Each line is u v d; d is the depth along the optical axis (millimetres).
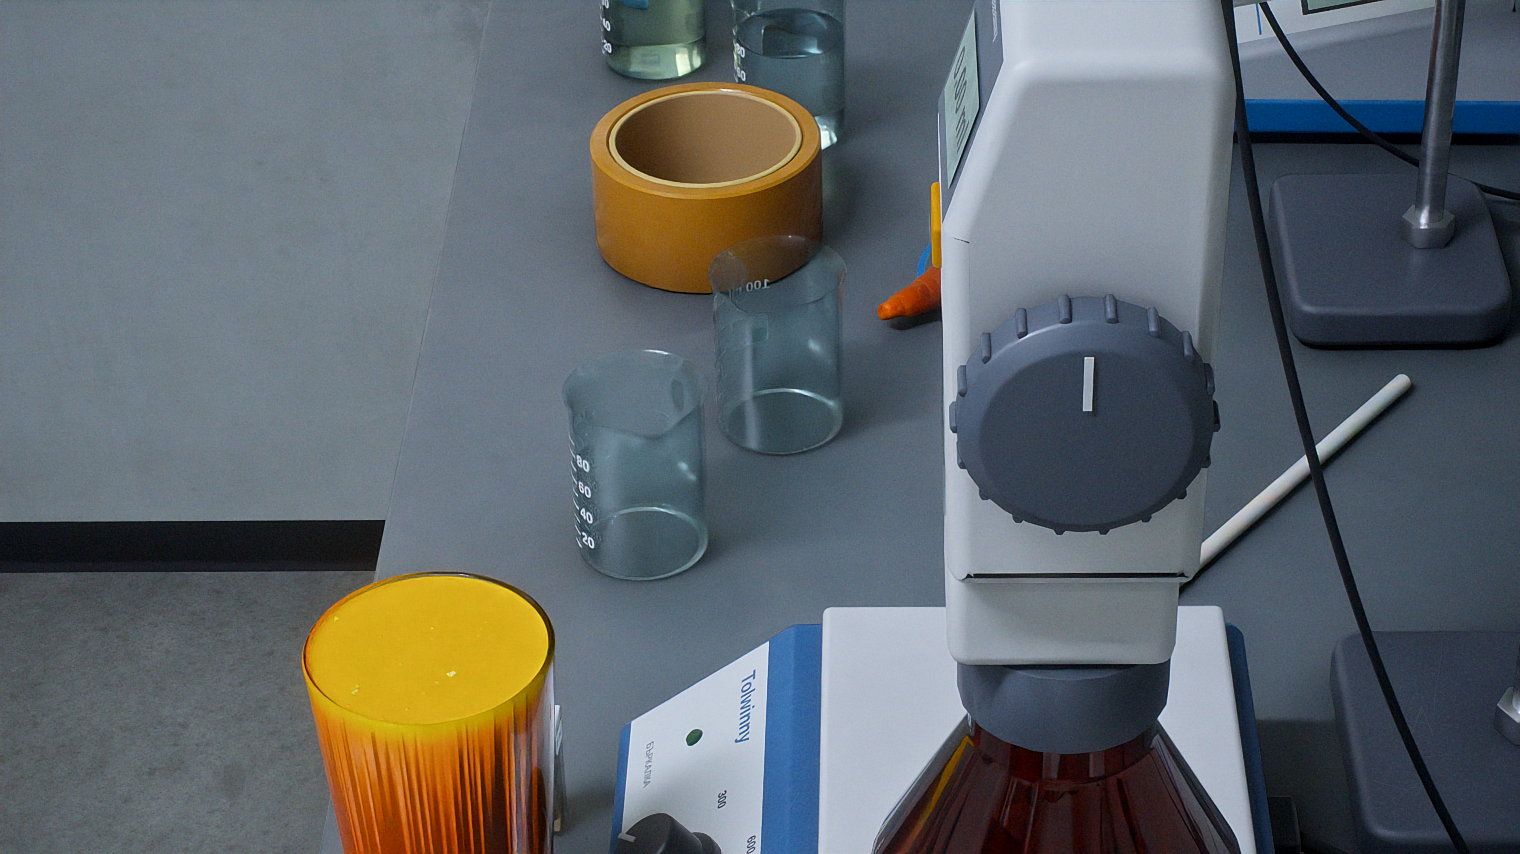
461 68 2408
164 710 2616
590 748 1173
